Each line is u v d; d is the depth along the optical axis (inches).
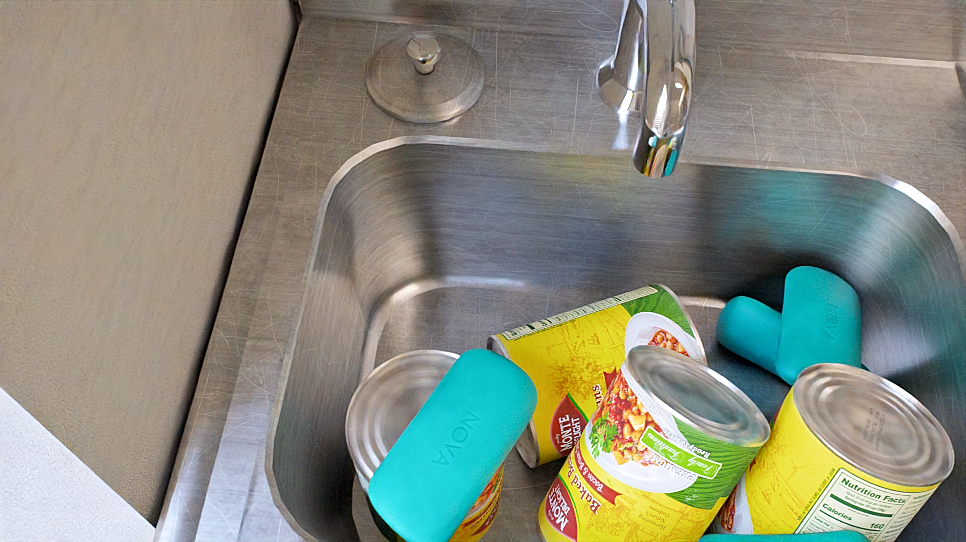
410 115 18.82
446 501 14.77
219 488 14.67
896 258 19.19
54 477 13.11
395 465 15.09
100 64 11.95
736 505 17.48
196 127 15.58
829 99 19.44
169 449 15.54
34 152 10.52
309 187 18.01
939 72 19.91
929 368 17.89
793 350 18.47
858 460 15.27
